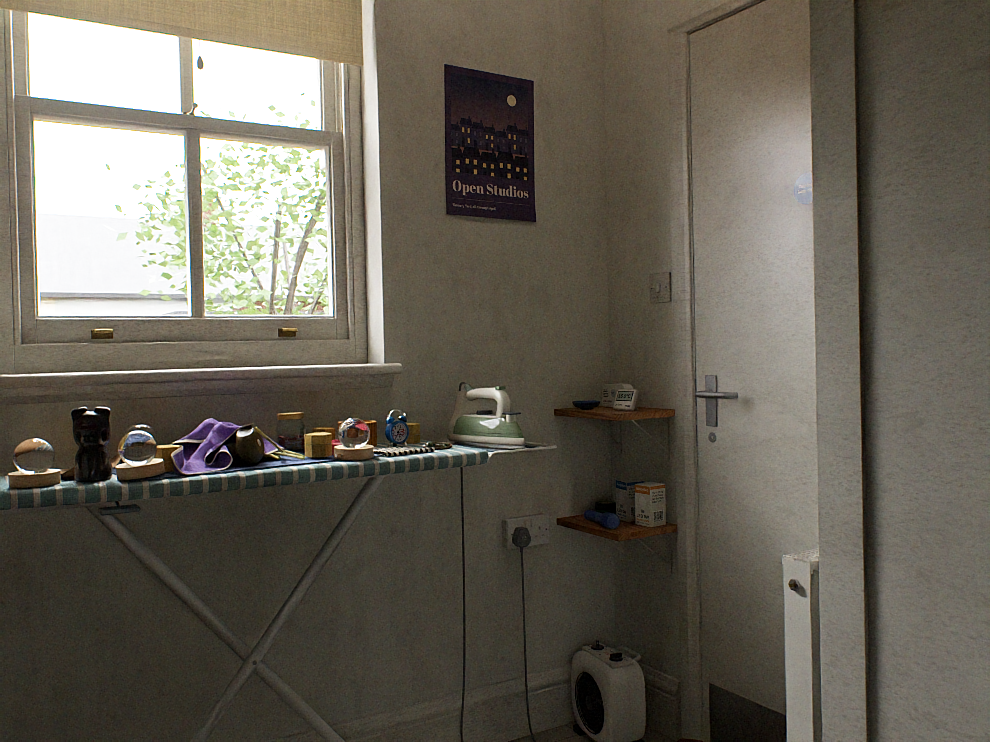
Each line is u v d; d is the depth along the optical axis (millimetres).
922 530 1220
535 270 2592
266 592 2171
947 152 1175
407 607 2373
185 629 2070
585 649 2552
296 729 2211
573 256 2665
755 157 2216
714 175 2337
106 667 1980
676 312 2452
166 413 2048
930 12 1190
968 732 1172
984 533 1146
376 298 2369
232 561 2127
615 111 2681
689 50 2409
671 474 2512
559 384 2638
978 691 1158
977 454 1151
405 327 2370
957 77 1160
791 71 2113
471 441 2268
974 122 1142
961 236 1161
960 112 1158
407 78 2373
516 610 2557
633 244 2626
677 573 2502
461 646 2461
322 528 2247
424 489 2400
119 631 1994
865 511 1295
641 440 2619
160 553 2041
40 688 1910
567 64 2653
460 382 2459
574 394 2667
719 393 2259
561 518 2622
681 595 2465
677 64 2423
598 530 2453
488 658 2507
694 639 2436
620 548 2711
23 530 1893
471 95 2475
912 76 1215
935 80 1186
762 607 2236
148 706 2027
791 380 2138
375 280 2371
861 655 1300
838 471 1326
